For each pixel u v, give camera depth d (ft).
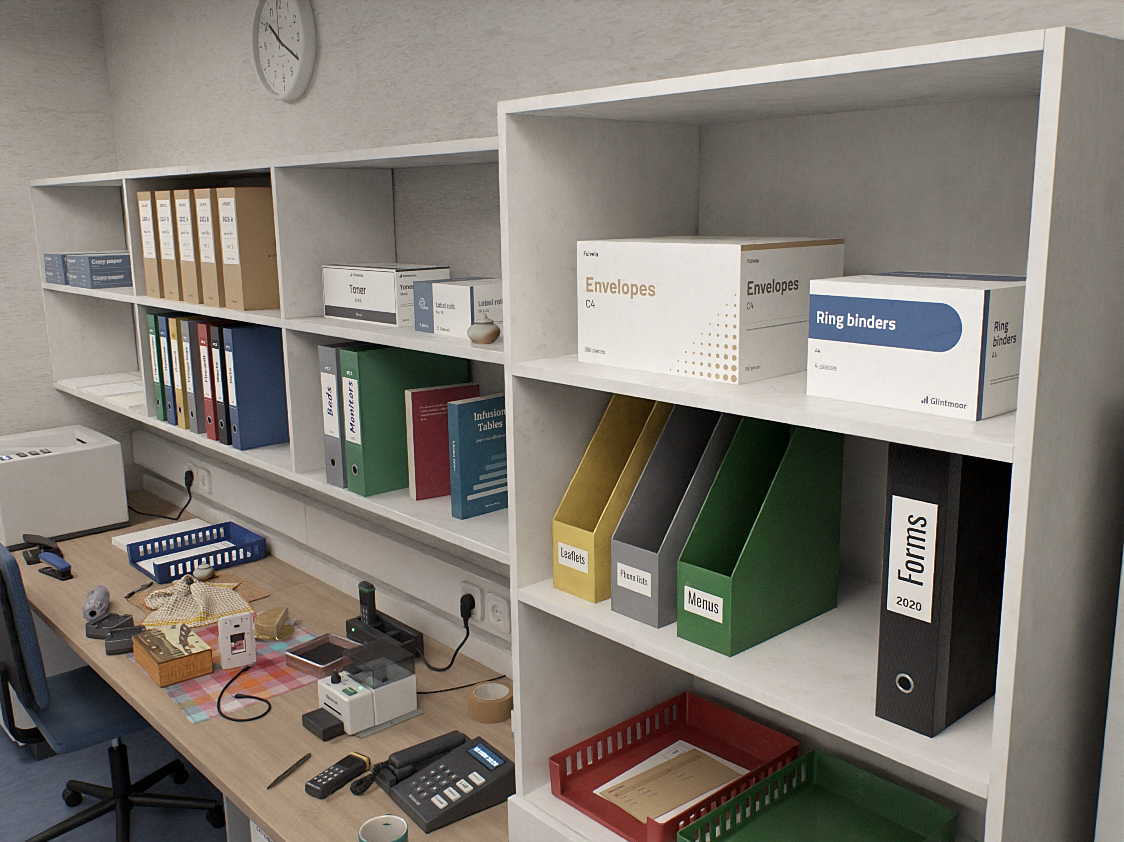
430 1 7.484
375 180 8.072
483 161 7.078
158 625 8.949
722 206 5.713
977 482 3.741
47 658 11.379
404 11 7.739
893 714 3.890
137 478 13.330
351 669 7.194
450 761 6.414
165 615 9.103
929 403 3.720
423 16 7.573
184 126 10.974
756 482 4.937
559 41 6.551
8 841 10.041
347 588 9.611
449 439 6.677
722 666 4.399
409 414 7.080
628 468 5.131
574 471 5.477
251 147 9.901
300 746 6.932
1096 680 3.879
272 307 8.547
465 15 7.211
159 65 11.226
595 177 5.283
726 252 4.325
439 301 6.594
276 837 5.999
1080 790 3.931
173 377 9.717
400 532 8.886
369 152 6.529
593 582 5.089
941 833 4.867
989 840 3.513
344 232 7.955
